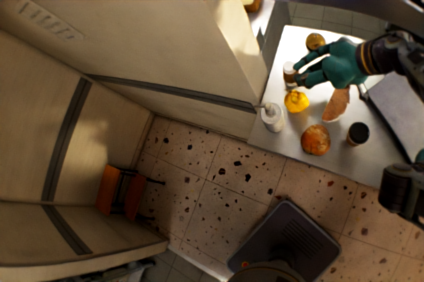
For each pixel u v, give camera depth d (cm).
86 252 113.8
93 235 138.9
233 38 47.3
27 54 102.3
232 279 62.2
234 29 46.4
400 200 27.1
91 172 178.8
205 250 173.1
